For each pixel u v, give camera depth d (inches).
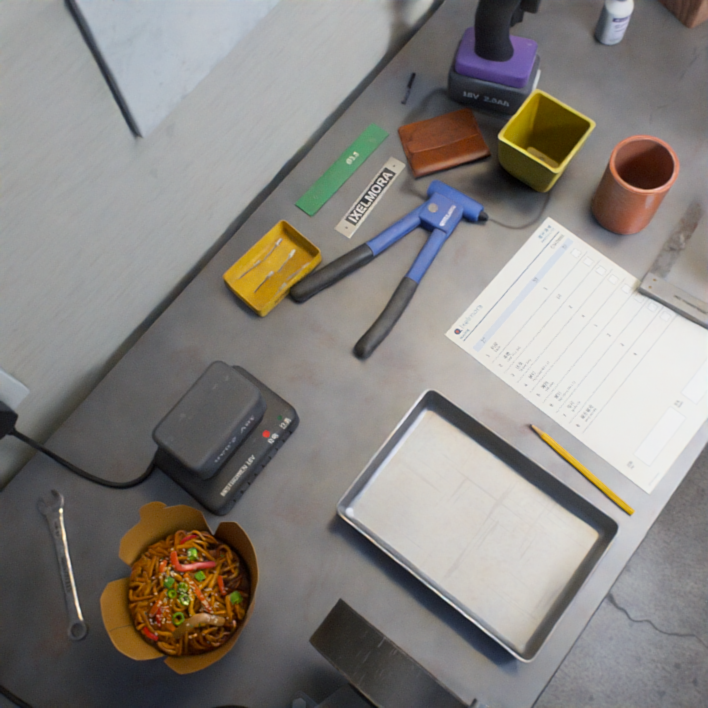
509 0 37.34
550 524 36.24
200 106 34.62
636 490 36.70
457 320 39.88
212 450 33.62
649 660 65.21
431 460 37.46
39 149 28.37
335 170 42.92
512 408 38.26
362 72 45.12
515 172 41.02
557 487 36.11
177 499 37.60
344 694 28.20
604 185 39.01
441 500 36.83
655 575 67.35
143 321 41.44
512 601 35.23
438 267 40.88
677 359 38.61
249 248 41.76
